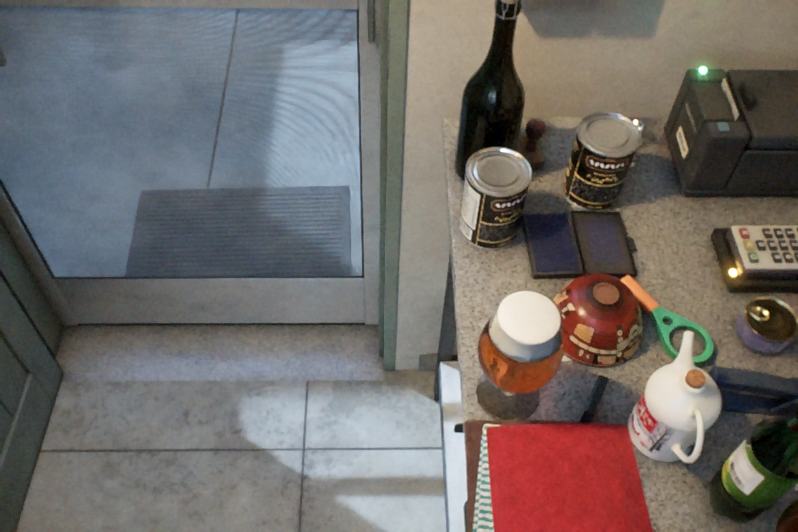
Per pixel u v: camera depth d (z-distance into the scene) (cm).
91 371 200.5
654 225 115.7
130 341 206.0
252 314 205.6
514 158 107.4
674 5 117.3
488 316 105.7
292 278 193.4
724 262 109.5
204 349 205.0
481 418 96.8
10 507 173.3
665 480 92.5
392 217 154.3
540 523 87.0
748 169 114.1
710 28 120.7
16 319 173.7
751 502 83.1
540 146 124.9
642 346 103.3
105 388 198.2
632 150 108.9
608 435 94.1
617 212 116.0
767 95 113.9
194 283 194.3
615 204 117.6
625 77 128.0
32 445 183.2
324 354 204.8
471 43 122.2
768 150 111.5
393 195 149.3
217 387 199.0
